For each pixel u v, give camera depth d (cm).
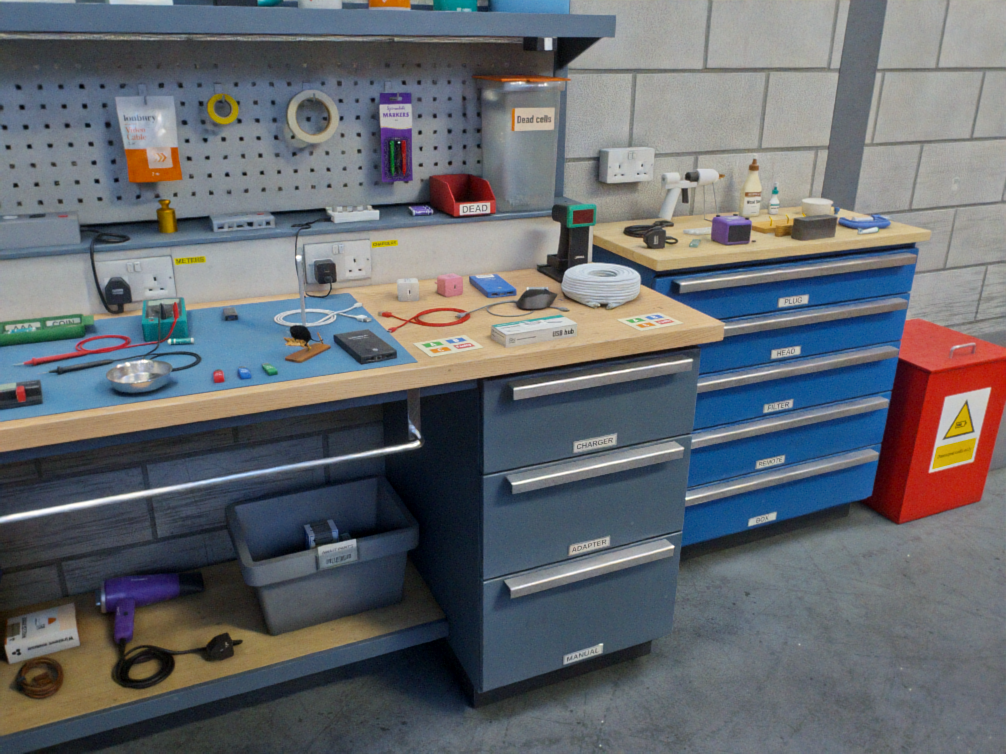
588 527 183.9
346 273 193.6
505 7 189.9
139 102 175.4
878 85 266.7
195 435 215.2
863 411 249.6
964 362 261.0
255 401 139.5
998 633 225.3
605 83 228.3
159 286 177.9
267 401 140.4
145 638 195.1
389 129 198.6
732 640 221.5
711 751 187.0
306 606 196.4
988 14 275.4
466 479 176.4
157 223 191.3
